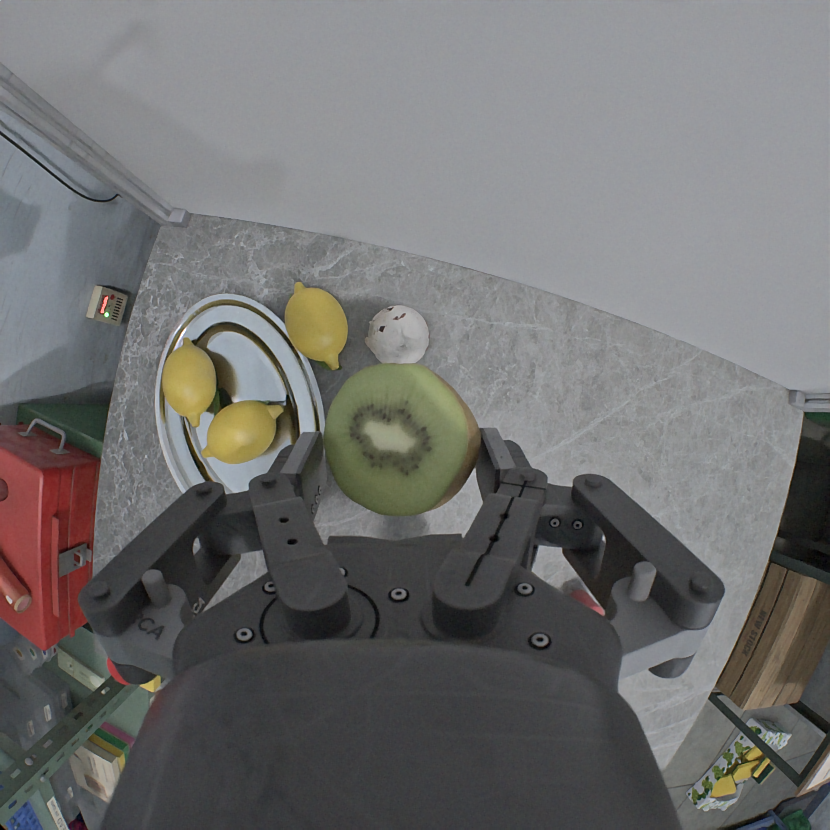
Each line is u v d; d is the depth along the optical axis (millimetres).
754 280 252
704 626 71
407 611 77
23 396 729
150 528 97
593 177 220
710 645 455
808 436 1282
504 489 117
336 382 448
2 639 655
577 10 107
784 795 1305
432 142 232
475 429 145
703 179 178
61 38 123
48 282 723
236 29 144
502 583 72
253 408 402
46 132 206
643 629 74
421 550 95
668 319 403
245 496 124
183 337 434
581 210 263
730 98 116
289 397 445
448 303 449
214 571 112
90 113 216
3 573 484
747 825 1232
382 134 234
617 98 149
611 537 99
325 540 448
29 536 517
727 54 95
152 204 388
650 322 432
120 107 213
